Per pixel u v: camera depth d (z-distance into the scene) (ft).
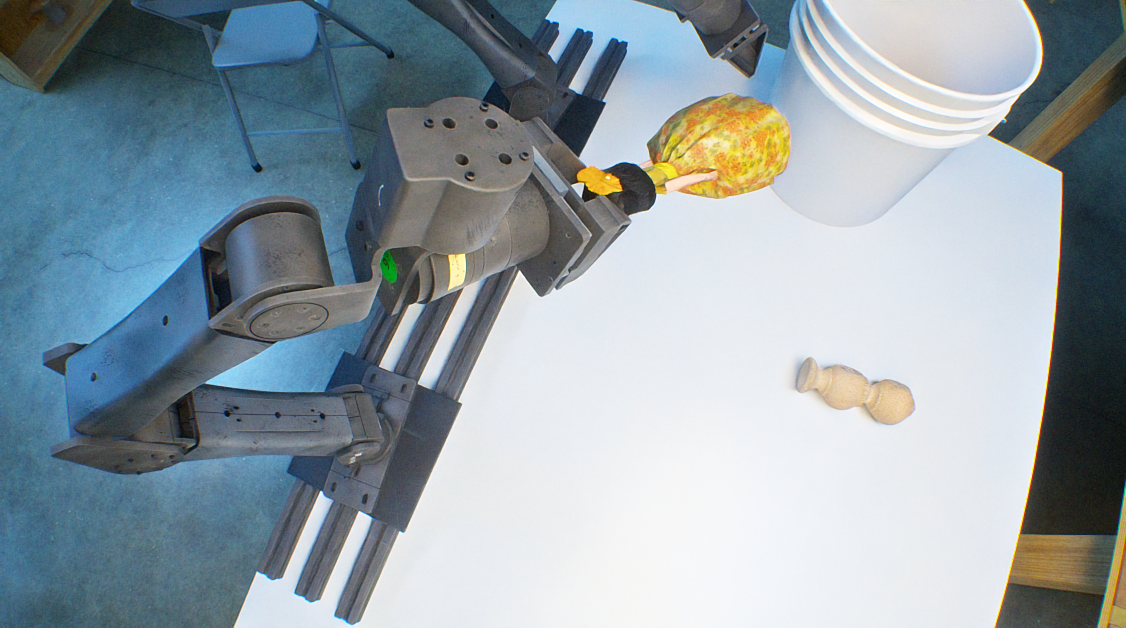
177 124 6.485
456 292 2.768
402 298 1.143
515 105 2.610
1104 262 5.714
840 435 2.607
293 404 1.827
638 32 3.320
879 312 2.779
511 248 1.198
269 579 2.452
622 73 3.224
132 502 5.128
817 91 2.198
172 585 4.889
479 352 2.729
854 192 2.549
